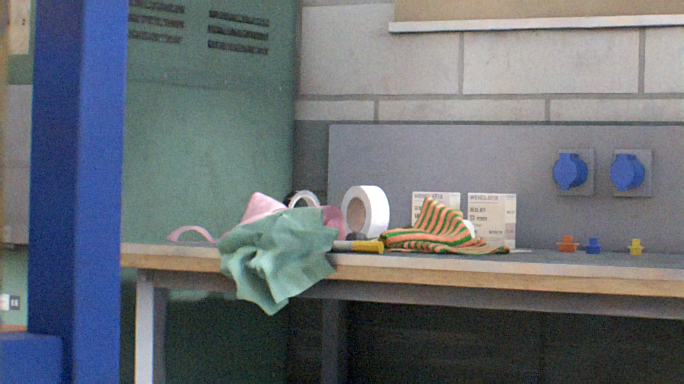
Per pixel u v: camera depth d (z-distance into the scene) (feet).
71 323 3.315
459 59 12.033
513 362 11.766
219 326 11.882
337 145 12.385
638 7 11.378
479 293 9.411
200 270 10.106
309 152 12.572
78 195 3.321
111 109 3.399
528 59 11.790
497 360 11.822
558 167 11.398
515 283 9.165
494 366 11.831
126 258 10.364
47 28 3.368
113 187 3.406
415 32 12.200
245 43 12.113
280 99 12.475
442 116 12.079
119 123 3.420
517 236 11.709
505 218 11.373
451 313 11.996
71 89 3.333
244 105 12.112
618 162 11.206
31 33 10.811
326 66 12.530
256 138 12.234
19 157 10.752
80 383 3.322
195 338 11.657
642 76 11.407
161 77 11.330
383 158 12.207
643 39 11.412
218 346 11.873
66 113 3.337
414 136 12.099
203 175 11.726
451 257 9.727
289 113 12.571
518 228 11.708
